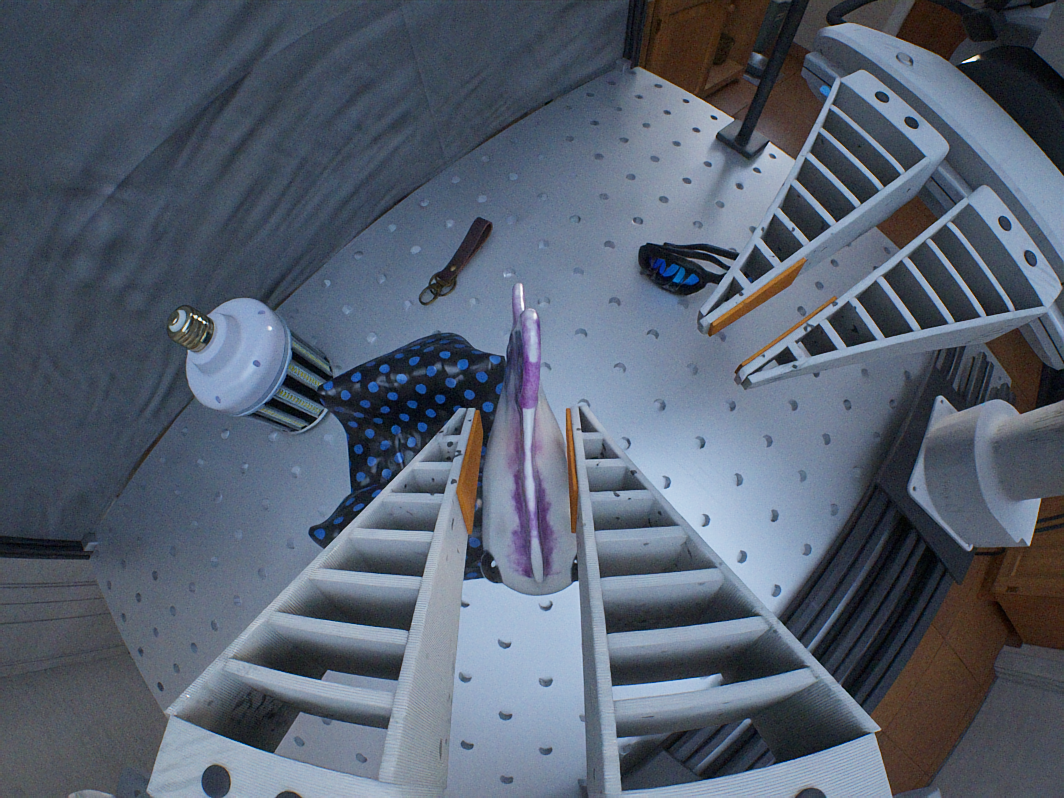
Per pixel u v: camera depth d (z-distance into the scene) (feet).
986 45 0.192
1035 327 0.213
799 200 0.274
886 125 0.240
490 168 1.564
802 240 0.265
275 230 1.189
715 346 1.309
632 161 1.549
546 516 0.311
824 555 1.101
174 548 1.202
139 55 0.485
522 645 1.085
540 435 0.311
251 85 0.771
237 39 0.645
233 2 0.562
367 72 1.002
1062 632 1.852
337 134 1.109
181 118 0.686
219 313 0.887
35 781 0.887
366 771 0.965
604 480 0.271
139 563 1.165
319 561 0.196
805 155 0.266
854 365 1.269
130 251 0.806
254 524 1.205
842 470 1.172
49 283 0.628
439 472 0.267
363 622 0.221
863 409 1.223
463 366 1.138
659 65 3.508
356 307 1.408
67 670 1.913
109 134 0.562
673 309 1.351
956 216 0.224
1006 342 3.878
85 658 2.088
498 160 1.575
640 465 1.215
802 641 0.947
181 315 0.759
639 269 1.398
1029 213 0.180
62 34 0.307
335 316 1.403
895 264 0.235
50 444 0.865
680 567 0.223
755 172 1.562
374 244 1.483
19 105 0.324
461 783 0.956
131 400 1.101
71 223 0.604
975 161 0.208
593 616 0.170
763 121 5.006
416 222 1.501
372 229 1.505
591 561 0.197
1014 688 2.286
